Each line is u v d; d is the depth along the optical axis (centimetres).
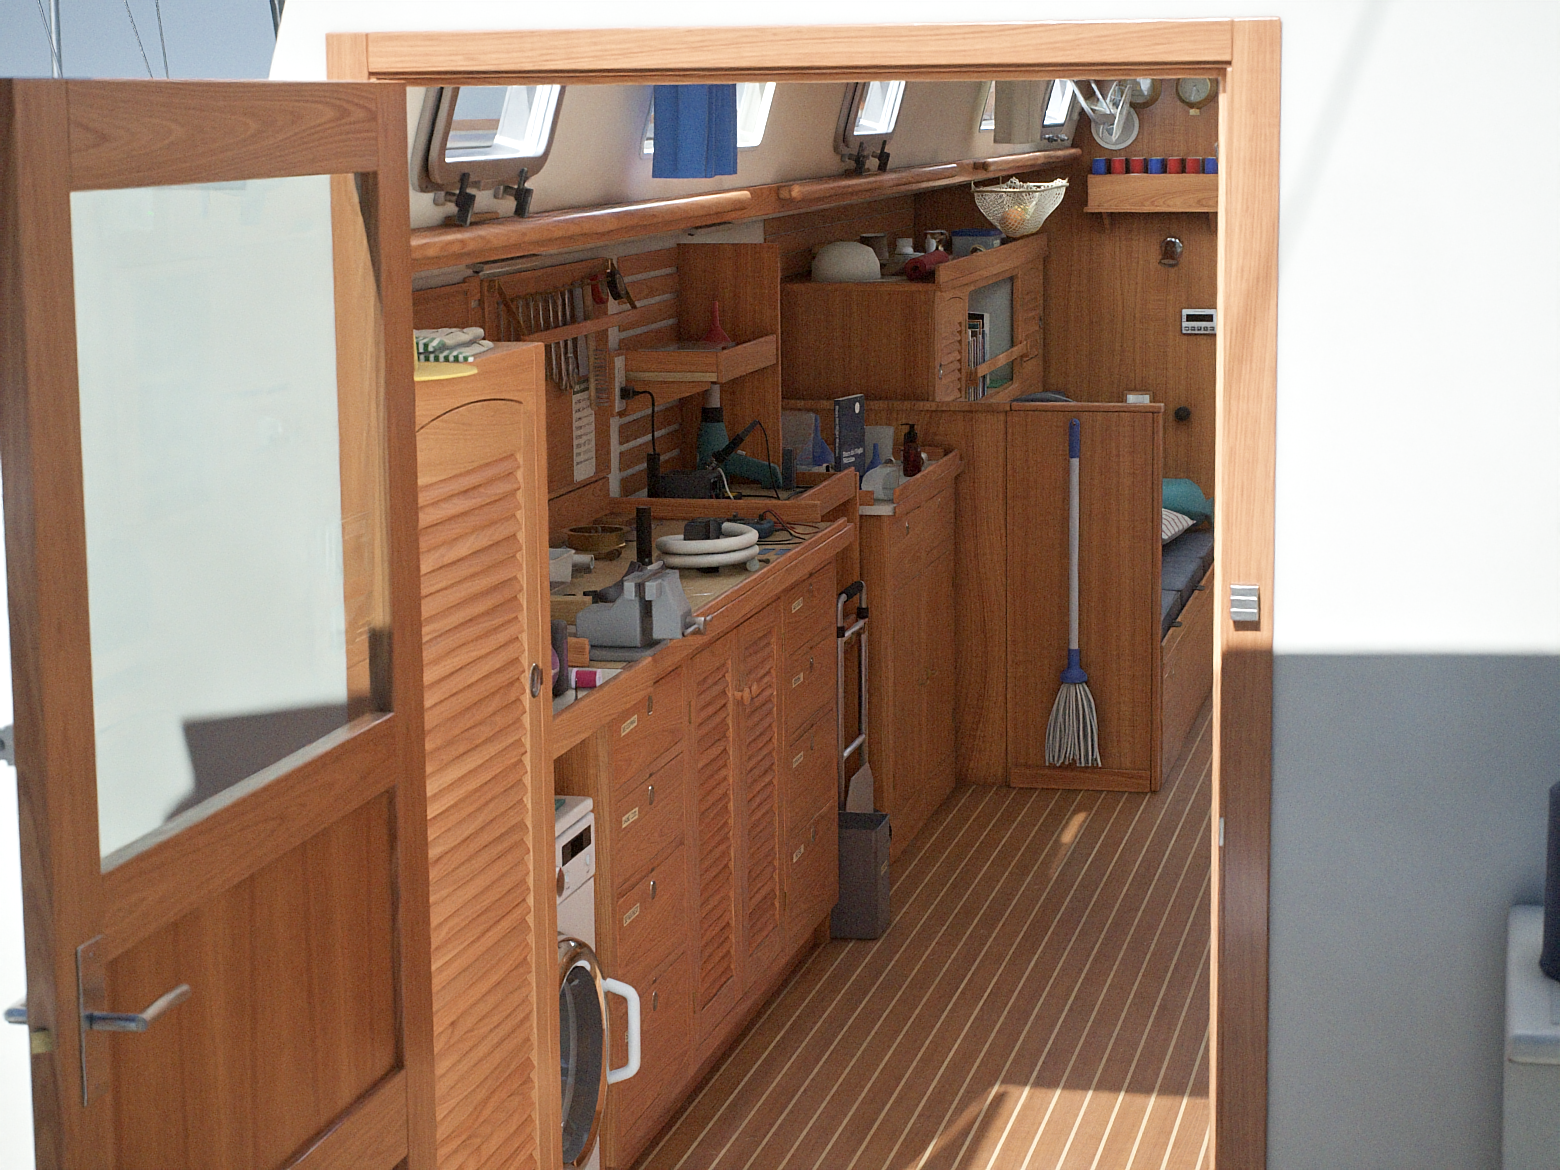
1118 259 979.2
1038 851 739.4
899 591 729.3
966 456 799.5
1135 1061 578.0
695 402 714.4
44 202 254.4
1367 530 321.9
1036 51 321.4
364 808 332.3
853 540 646.9
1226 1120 334.0
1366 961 328.8
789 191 584.3
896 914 683.8
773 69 328.6
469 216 398.8
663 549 577.4
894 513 711.5
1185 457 983.8
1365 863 327.2
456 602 379.3
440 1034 379.6
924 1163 524.0
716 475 671.0
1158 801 790.3
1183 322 976.0
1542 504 317.5
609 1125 496.3
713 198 521.1
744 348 678.5
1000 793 801.3
